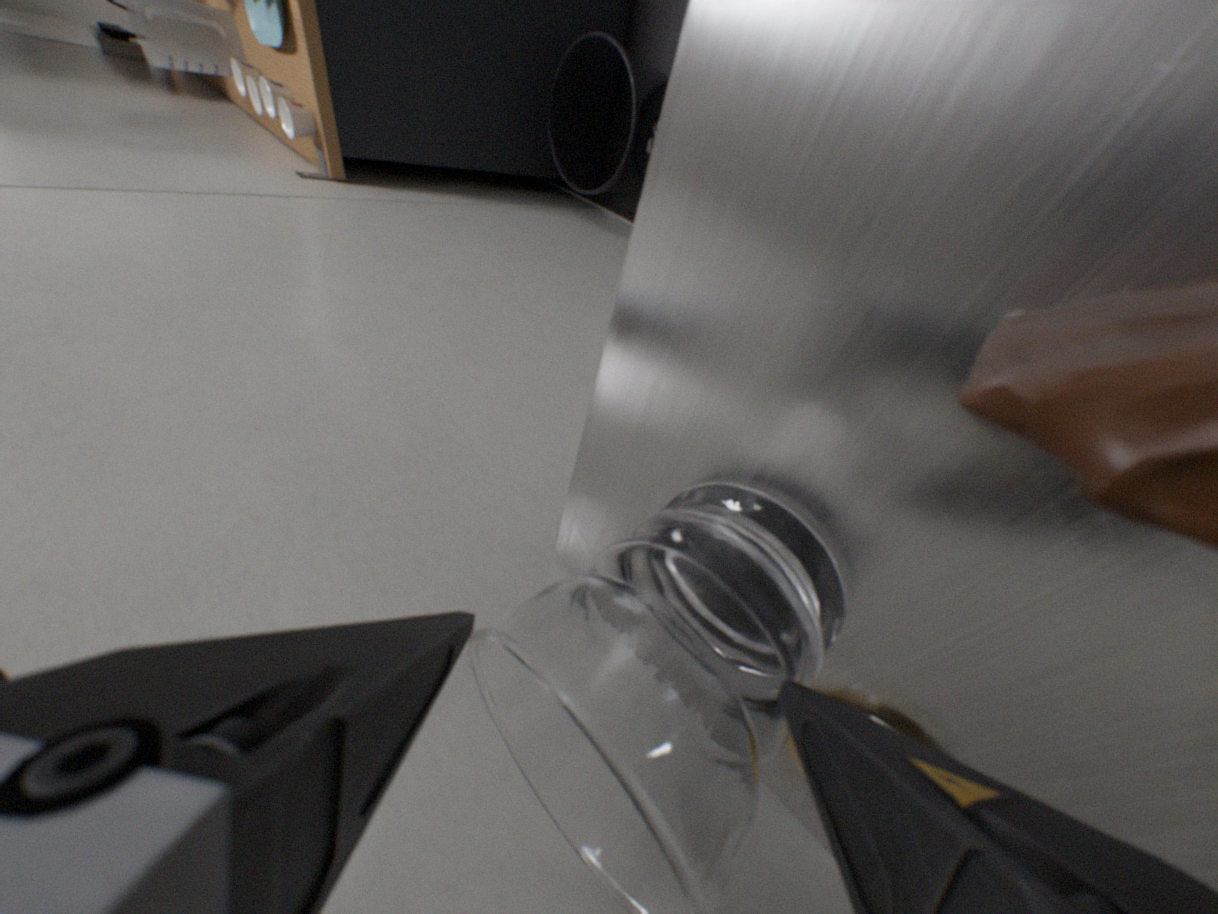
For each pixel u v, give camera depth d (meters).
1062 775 0.109
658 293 0.141
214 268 0.434
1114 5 0.063
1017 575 0.099
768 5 0.092
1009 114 0.074
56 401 0.271
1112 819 0.104
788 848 0.193
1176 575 0.081
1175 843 0.097
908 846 0.055
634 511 0.196
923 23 0.077
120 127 0.677
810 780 0.078
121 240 0.430
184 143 0.694
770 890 0.180
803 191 0.101
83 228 0.429
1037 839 0.050
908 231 0.090
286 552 0.236
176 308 0.371
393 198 0.742
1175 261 0.068
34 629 0.183
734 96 0.104
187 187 0.564
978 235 0.083
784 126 0.099
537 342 0.487
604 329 0.558
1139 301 0.060
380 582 0.237
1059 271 0.077
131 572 0.209
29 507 0.219
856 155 0.091
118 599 0.199
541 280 0.631
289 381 0.338
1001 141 0.076
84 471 0.241
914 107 0.082
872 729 0.076
